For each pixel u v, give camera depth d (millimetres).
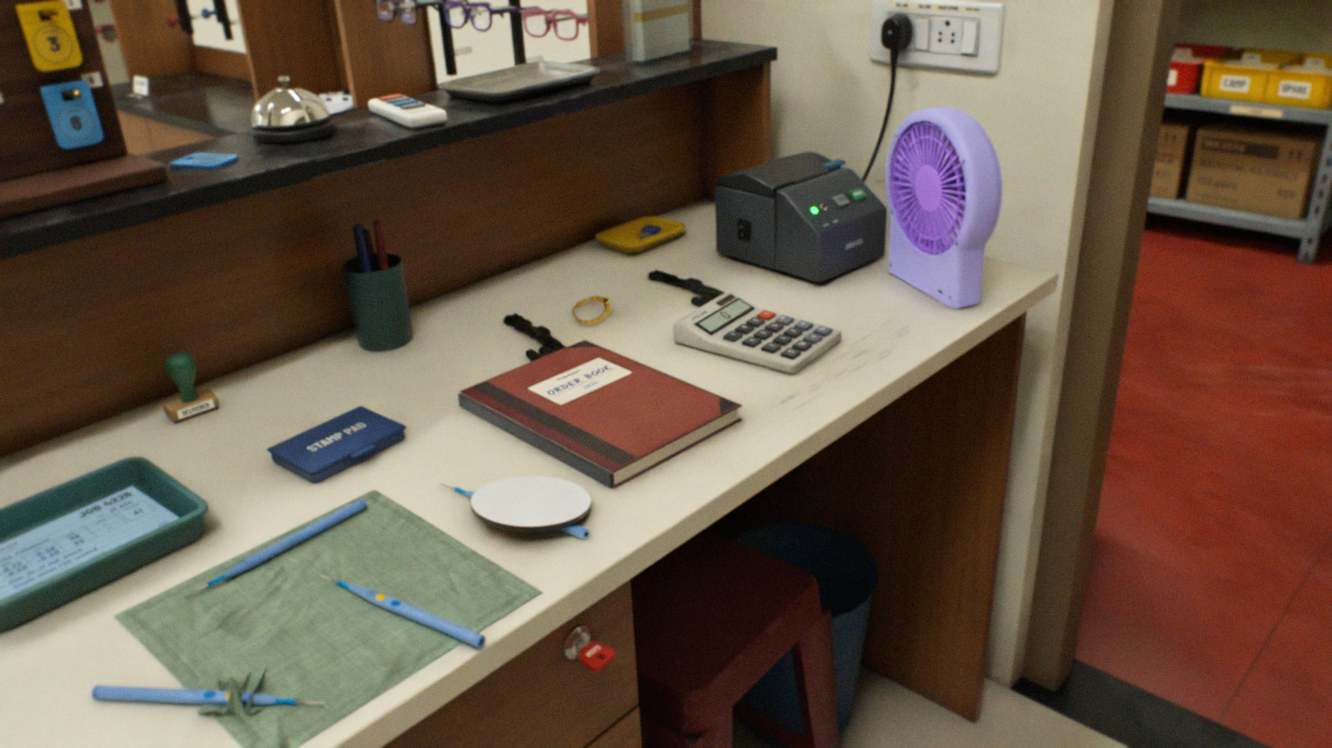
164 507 919
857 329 1209
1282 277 3301
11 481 980
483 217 1376
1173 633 1857
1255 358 2805
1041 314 1477
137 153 2610
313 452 976
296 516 907
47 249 1004
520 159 1396
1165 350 2871
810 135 1639
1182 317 3061
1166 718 1680
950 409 1506
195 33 2823
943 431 1528
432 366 1167
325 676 724
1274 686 1733
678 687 1145
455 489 926
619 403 1032
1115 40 1322
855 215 1343
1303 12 3558
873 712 1718
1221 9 3721
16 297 995
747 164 1605
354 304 1189
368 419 1030
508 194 1397
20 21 909
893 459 1610
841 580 1718
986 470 1500
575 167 1471
